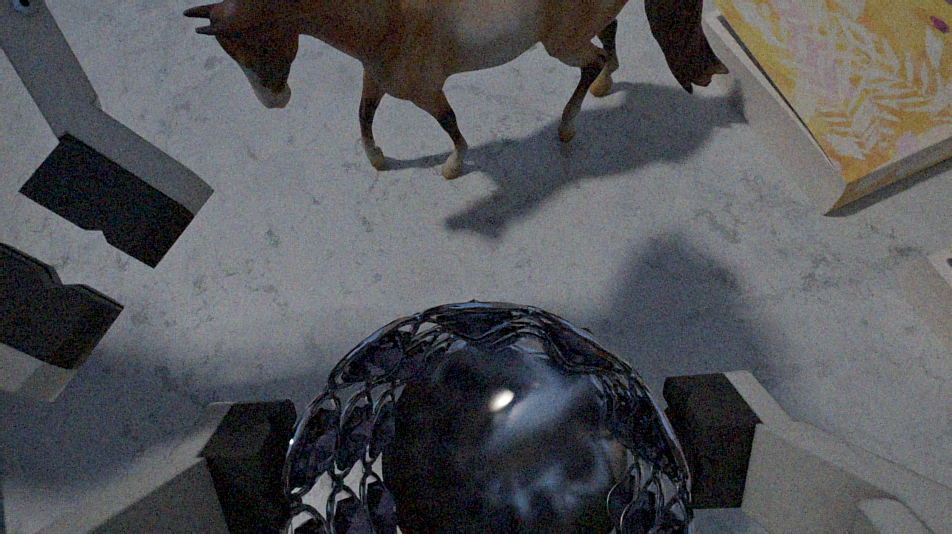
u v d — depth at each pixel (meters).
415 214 0.319
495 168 0.324
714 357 0.268
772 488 0.084
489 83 0.348
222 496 0.088
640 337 0.276
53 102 0.068
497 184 0.320
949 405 0.248
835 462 0.074
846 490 0.074
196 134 0.362
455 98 0.347
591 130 0.326
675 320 0.277
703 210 0.298
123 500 0.076
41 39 0.067
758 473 0.086
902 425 0.247
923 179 0.290
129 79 0.388
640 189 0.307
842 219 0.287
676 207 0.301
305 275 0.312
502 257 0.302
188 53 0.391
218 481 0.087
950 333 0.252
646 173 0.311
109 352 0.309
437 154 0.333
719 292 0.280
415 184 0.326
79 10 0.422
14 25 0.065
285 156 0.346
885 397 0.252
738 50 0.301
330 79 0.365
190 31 0.399
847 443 0.078
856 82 0.277
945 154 0.280
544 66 0.348
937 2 0.287
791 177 0.299
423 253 0.309
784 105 0.283
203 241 0.329
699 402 0.090
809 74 0.281
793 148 0.288
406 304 0.298
